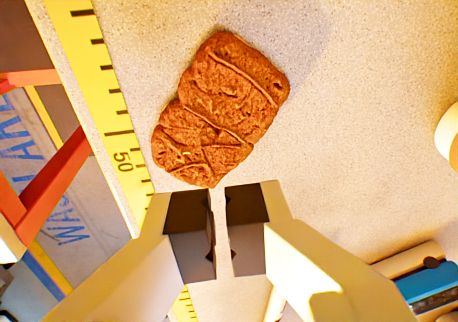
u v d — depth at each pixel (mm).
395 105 135
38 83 746
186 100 113
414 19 113
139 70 110
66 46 102
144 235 55
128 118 121
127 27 101
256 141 130
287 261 52
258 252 60
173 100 119
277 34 109
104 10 97
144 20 101
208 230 58
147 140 129
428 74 128
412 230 196
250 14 104
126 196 145
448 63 126
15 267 1431
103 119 120
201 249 58
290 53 114
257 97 116
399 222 189
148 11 99
